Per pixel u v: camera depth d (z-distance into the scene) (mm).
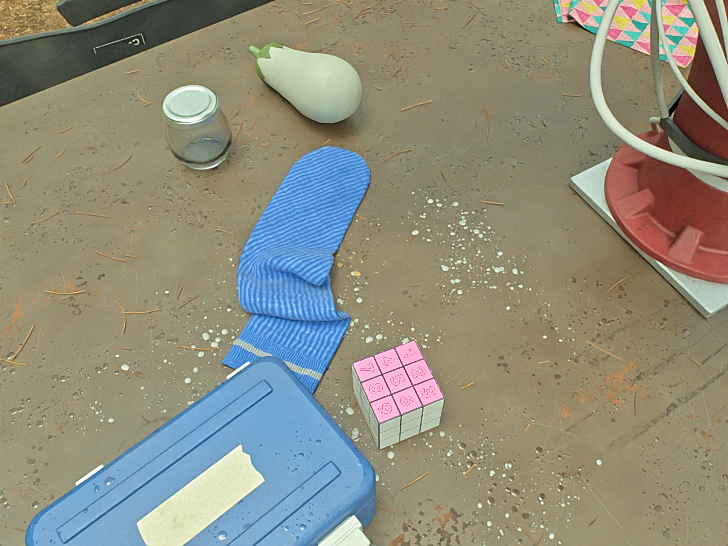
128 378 590
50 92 818
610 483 529
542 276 646
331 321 615
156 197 714
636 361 591
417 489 529
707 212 605
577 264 653
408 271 652
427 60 841
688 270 622
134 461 454
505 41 861
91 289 646
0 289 648
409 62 839
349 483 443
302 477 446
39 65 1042
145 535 426
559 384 579
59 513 435
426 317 621
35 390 585
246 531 424
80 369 596
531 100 794
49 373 594
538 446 548
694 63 563
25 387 587
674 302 626
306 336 606
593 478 531
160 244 677
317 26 887
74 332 619
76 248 676
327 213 691
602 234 675
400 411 506
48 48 1029
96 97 811
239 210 702
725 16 328
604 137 755
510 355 597
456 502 522
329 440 461
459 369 590
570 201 701
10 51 1008
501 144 752
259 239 669
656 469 535
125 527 429
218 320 623
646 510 516
